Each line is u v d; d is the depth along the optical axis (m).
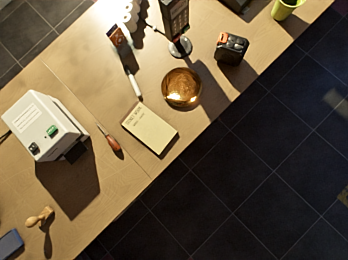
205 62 0.653
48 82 0.689
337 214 1.411
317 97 1.536
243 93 1.587
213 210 1.481
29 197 0.637
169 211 1.505
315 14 0.647
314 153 1.481
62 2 1.840
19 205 0.636
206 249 1.447
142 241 1.490
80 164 0.639
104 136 0.645
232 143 1.539
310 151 1.485
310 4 0.653
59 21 1.814
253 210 1.459
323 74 1.558
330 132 1.493
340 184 1.437
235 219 1.460
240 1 0.628
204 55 0.657
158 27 0.685
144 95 0.654
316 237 1.402
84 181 0.630
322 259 1.380
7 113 0.547
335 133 1.489
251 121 1.551
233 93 0.632
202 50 0.660
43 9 1.846
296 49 1.603
